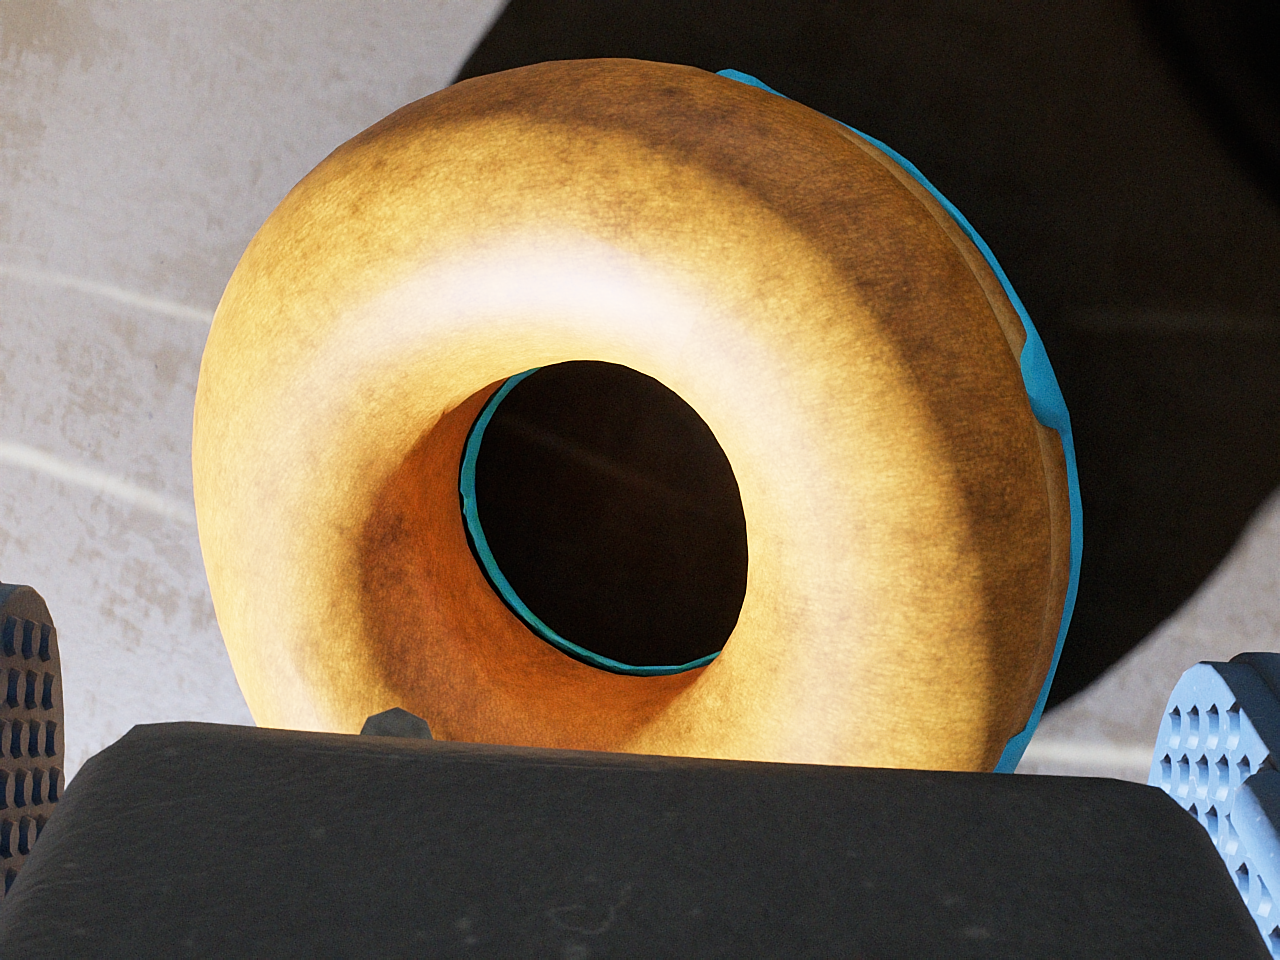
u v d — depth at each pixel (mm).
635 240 178
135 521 248
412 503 202
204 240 238
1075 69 197
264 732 51
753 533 183
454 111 190
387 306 190
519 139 184
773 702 179
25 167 247
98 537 251
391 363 193
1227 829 131
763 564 181
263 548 200
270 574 200
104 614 252
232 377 201
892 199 177
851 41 205
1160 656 202
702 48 211
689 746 185
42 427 252
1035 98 199
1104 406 200
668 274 178
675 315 179
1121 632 203
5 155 248
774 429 176
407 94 225
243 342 199
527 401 225
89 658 254
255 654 204
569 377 222
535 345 191
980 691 175
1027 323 188
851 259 173
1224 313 194
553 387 223
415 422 198
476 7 220
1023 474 174
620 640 225
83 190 244
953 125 202
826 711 176
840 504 173
